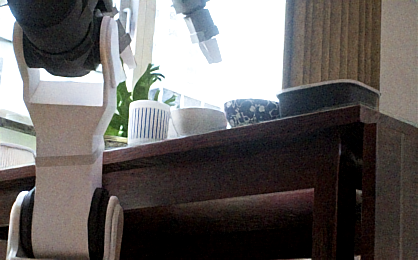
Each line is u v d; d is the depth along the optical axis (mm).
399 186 1534
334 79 3603
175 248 2816
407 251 1525
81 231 1795
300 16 3510
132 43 3236
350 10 3753
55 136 1803
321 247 1584
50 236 1801
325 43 3609
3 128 2684
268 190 1711
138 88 2557
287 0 3456
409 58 4200
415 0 4298
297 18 3506
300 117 1625
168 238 2846
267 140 1689
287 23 3498
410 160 1566
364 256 1475
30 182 2182
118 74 1836
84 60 1740
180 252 2798
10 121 2667
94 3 1691
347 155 1618
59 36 1620
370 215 1484
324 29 3622
